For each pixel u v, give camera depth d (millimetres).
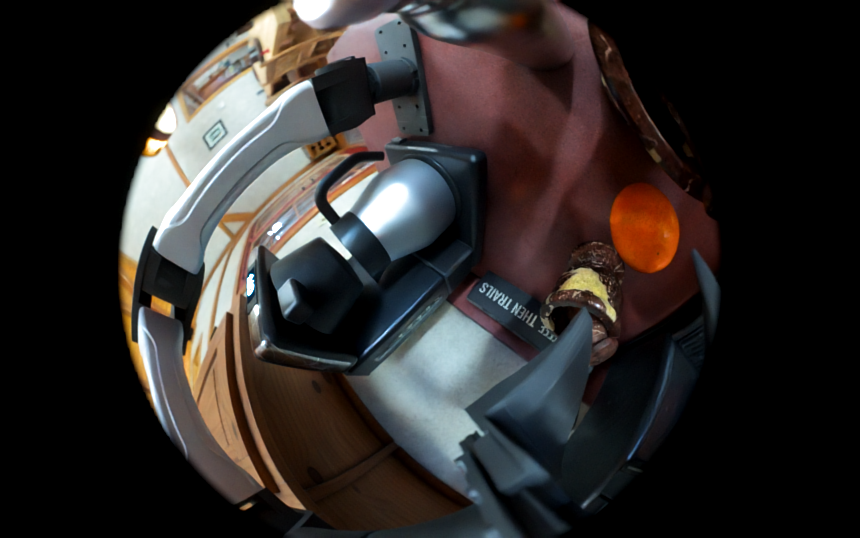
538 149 126
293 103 67
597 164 84
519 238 246
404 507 93
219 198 65
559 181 133
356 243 194
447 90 134
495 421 51
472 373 342
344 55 124
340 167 184
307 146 2003
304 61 456
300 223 990
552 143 108
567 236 170
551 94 67
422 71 120
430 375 363
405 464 229
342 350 202
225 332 162
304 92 66
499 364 336
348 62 70
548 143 112
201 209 53
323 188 181
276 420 131
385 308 271
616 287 94
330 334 211
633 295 109
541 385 55
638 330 109
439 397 328
